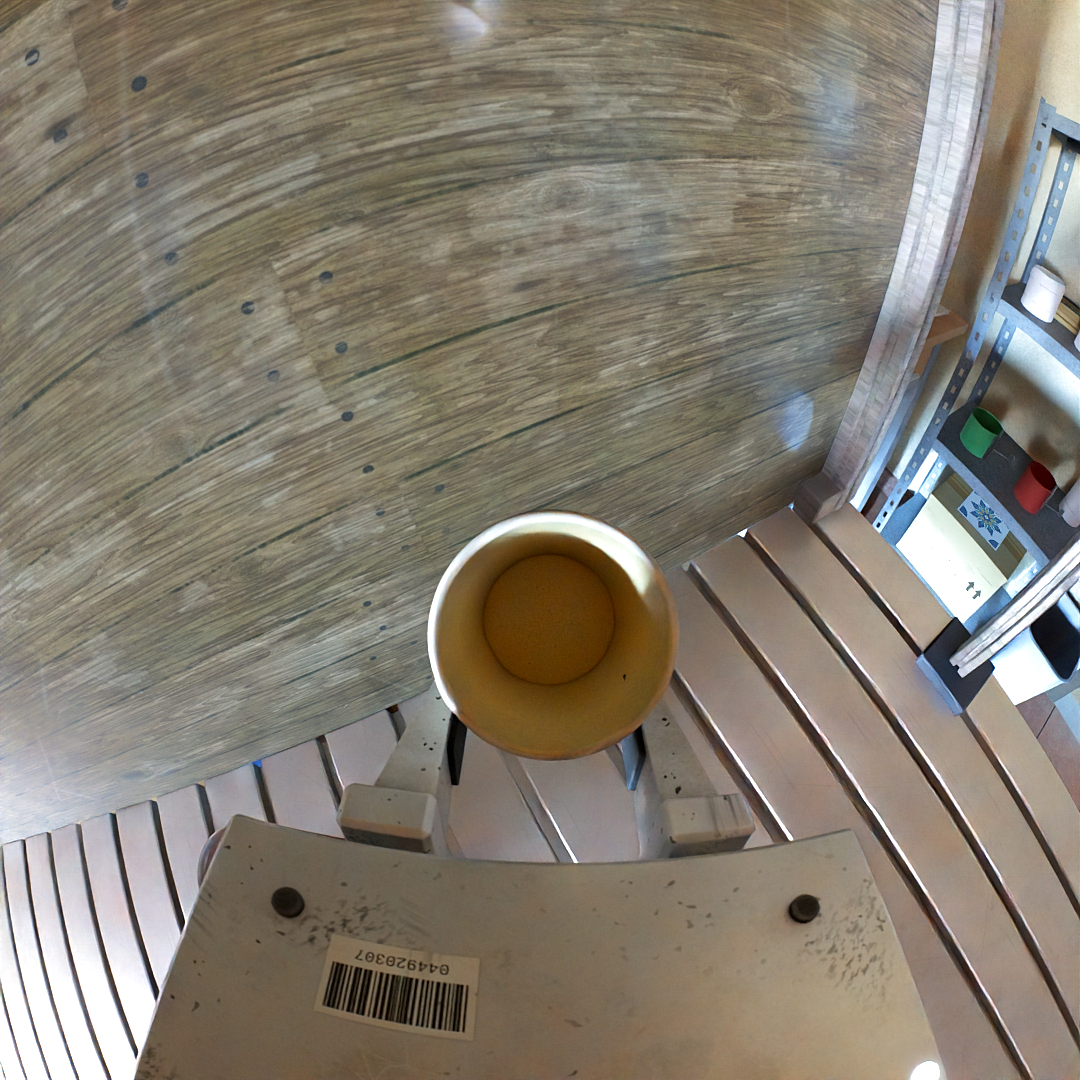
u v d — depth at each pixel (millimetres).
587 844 258
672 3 89
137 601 158
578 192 136
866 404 317
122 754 215
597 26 91
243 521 164
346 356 143
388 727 311
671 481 283
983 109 120
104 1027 123
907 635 317
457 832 266
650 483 274
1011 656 870
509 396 187
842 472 363
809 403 298
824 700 296
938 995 142
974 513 983
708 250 175
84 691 168
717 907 67
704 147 137
